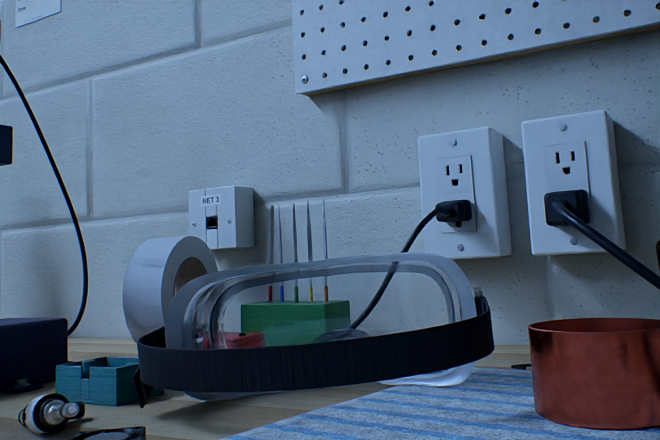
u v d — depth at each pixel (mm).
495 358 559
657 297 579
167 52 894
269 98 802
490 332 372
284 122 789
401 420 347
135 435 320
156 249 688
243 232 777
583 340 315
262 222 793
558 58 638
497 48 643
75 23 989
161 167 880
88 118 960
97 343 835
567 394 319
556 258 624
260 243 792
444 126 689
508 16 640
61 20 1006
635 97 601
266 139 800
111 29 950
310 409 404
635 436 296
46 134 1001
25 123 1028
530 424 326
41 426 365
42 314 973
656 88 593
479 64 676
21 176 1022
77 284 941
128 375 453
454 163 632
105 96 944
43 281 977
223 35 846
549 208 553
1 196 1042
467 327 355
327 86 735
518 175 651
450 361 347
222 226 775
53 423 363
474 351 356
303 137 774
